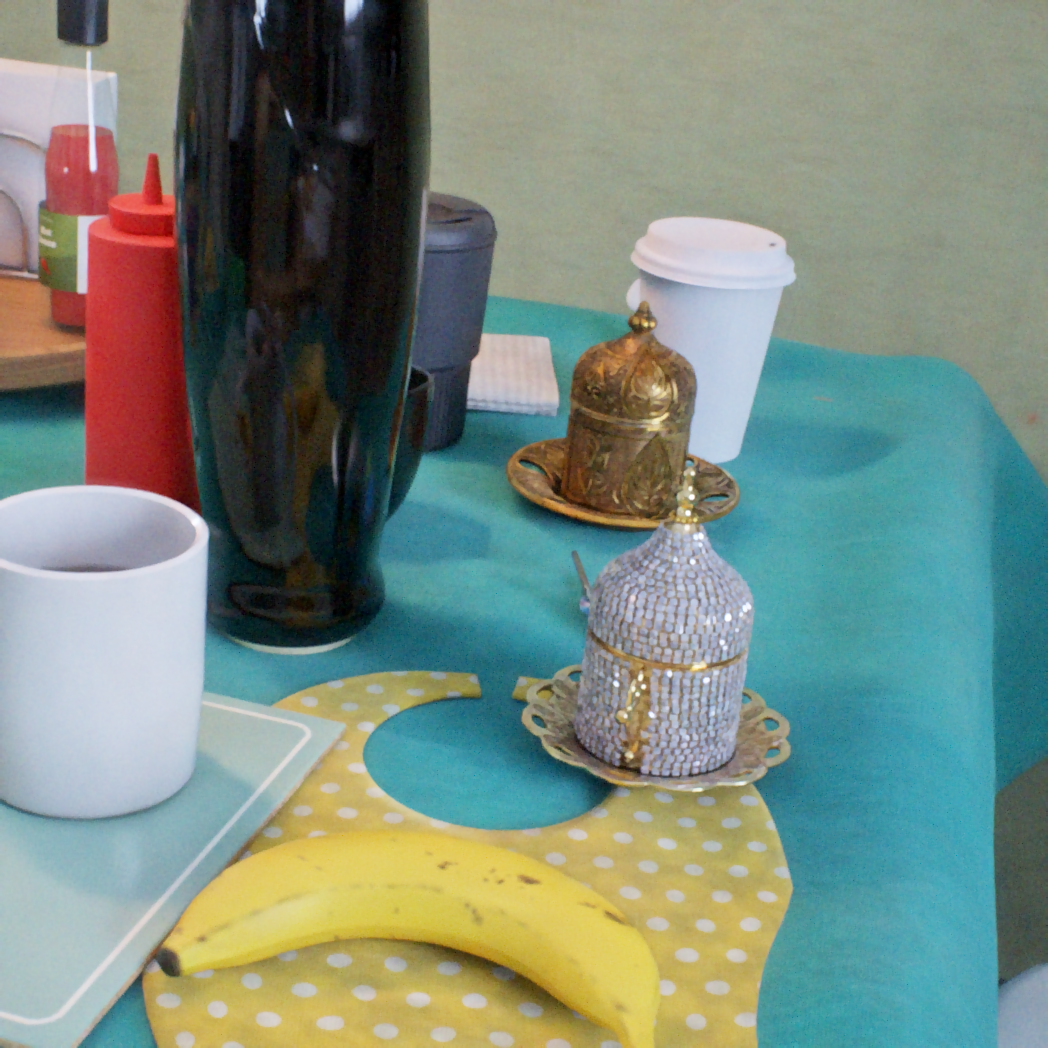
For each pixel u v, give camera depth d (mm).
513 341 1231
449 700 778
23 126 1152
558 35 1400
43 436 1011
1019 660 1356
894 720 771
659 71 1392
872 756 743
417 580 885
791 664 839
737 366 1047
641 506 959
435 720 760
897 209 1389
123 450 833
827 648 851
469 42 1416
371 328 742
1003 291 1393
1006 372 1414
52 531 684
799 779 737
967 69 1343
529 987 599
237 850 647
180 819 661
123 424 829
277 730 726
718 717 713
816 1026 583
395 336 755
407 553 914
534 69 1413
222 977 587
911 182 1380
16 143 1157
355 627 803
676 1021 590
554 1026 582
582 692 730
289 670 788
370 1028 572
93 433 840
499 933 587
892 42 1348
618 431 944
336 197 711
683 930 637
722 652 701
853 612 884
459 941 595
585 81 1407
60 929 595
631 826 693
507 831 682
